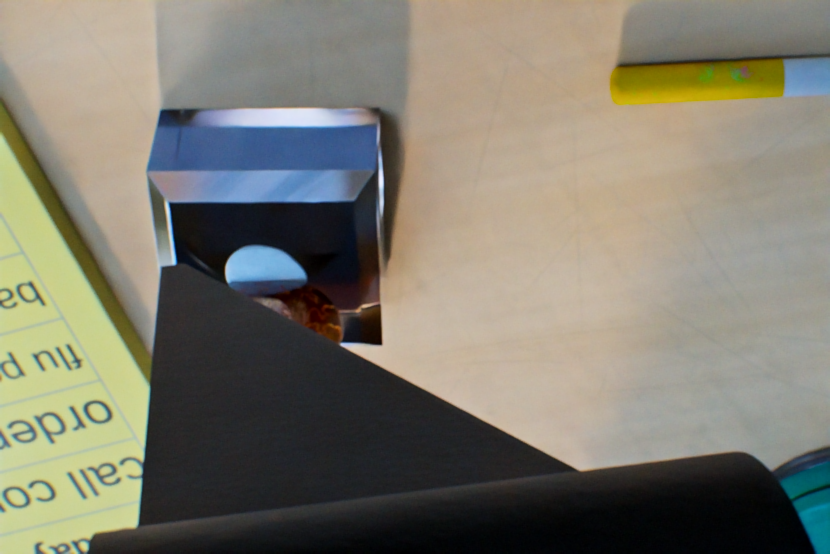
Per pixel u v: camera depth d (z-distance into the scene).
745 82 0.408
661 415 0.481
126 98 0.423
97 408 0.470
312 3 0.407
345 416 0.083
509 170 0.434
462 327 0.463
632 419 0.482
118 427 0.474
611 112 0.423
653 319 0.461
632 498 0.051
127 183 0.438
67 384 0.465
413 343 0.467
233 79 0.419
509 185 0.436
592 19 0.408
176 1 0.407
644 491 0.052
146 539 0.052
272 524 0.052
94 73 0.419
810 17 0.407
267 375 0.090
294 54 0.415
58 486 0.488
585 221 0.442
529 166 0.433
